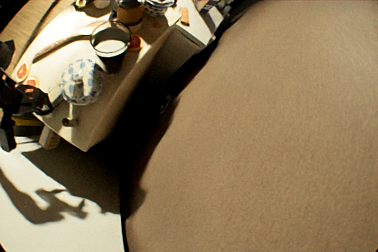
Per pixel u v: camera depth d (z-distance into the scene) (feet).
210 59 2.141
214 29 2.107
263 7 1.442
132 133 3.982
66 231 0.547
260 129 0.654
